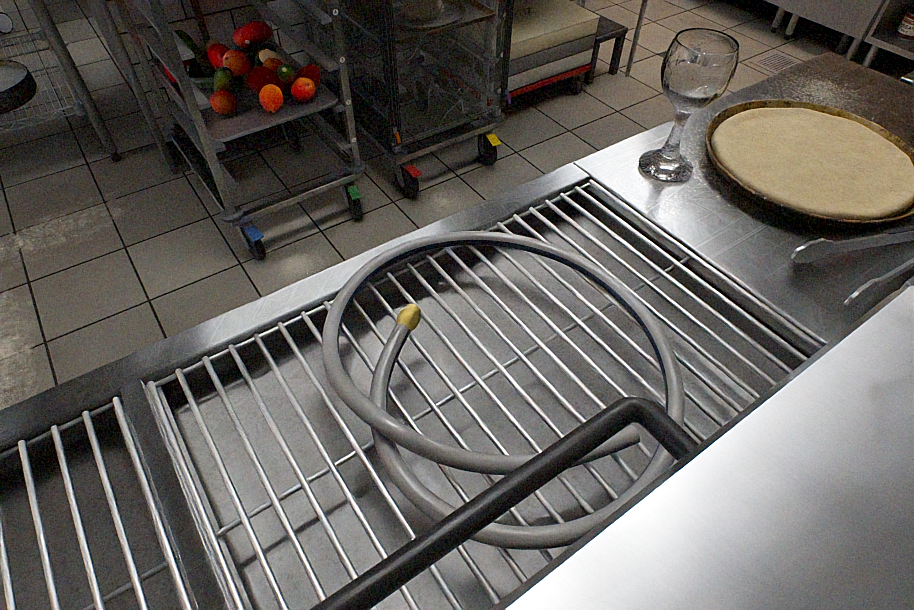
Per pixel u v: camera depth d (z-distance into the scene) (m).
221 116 1.734
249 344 0.599
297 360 0.635
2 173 2.246
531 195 0.758
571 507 0.530
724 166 0.788
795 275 0.666
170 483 0.486
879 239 0.681
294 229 2.055
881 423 0.301
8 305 1.794
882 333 0.350
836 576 0.244
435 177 2.277
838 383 0.323
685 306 0.699
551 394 0.611
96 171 2.266
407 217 2.113
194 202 2.147
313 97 1.818
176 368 0.572
